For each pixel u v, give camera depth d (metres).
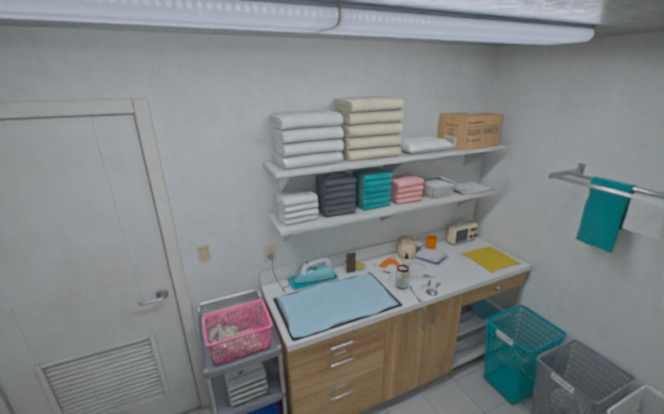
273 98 1.922
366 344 2.074
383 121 1.983
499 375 2.479
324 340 1.912
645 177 1.818
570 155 2.152
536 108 2.304
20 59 1.427
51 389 1.949
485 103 2.609
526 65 2.318
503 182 2.645
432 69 2.303
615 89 1.875
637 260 1.915
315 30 1.105
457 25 1.166
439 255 2.540
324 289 2.224
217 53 1.728
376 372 2.208
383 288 2.228
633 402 1.917
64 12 0.777
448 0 0.951
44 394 1.938
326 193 2.034
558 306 2.398
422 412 2.391
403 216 2.642
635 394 1.894
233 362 1.787
